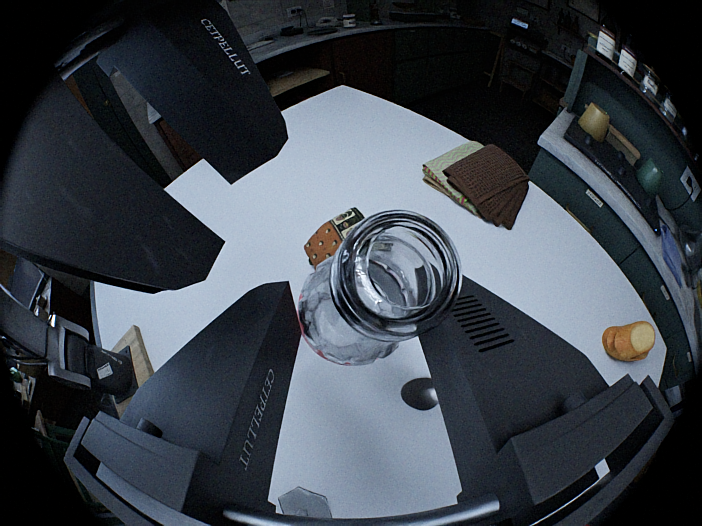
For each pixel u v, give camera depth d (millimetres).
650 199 300
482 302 68
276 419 61
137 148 1104
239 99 56
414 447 252
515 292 333
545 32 1313
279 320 78
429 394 283
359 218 377
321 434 269
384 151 495
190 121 57
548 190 543
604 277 321
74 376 153
